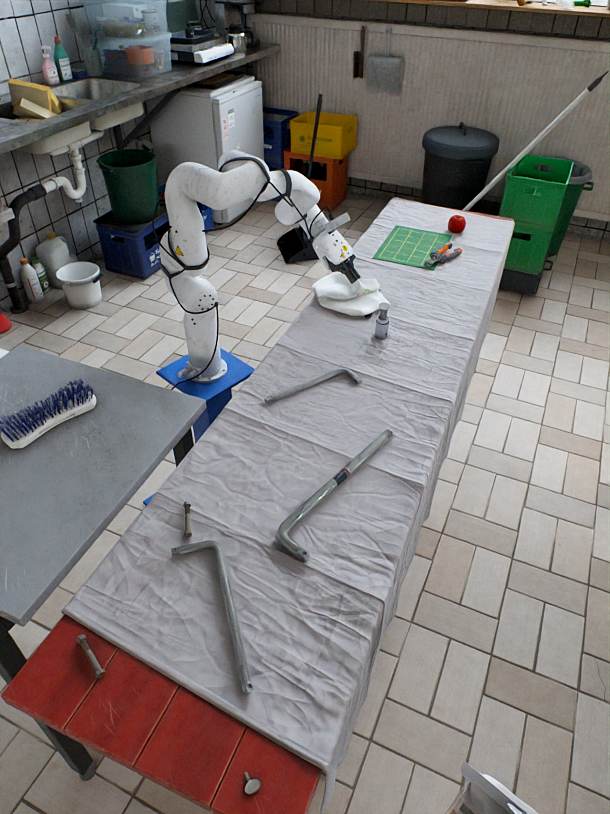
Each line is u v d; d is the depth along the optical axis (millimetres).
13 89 2651
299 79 4078
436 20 3500
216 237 3897
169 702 888
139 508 2138
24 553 1054
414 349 1604
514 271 3270
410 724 1580
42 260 3243
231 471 1250
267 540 1115
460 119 3797
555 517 2130
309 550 1099
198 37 3371
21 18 2796
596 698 1639
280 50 4018
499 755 1523
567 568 1962
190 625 981
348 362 1555
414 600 1866
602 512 2147
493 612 1837
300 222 1748
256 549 1099
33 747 1524
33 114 2689
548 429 2488
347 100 4028
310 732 853
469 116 3760
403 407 1417
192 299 1537
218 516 1158
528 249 3170
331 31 3805
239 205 4029
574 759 1517
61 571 1031
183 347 2920
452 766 1503
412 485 1221
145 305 3222
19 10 2774
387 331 1627
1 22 2710
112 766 1494
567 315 3193
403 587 1901
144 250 3346
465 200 3676
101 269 3535
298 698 892
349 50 3829
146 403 1376
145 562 1075
